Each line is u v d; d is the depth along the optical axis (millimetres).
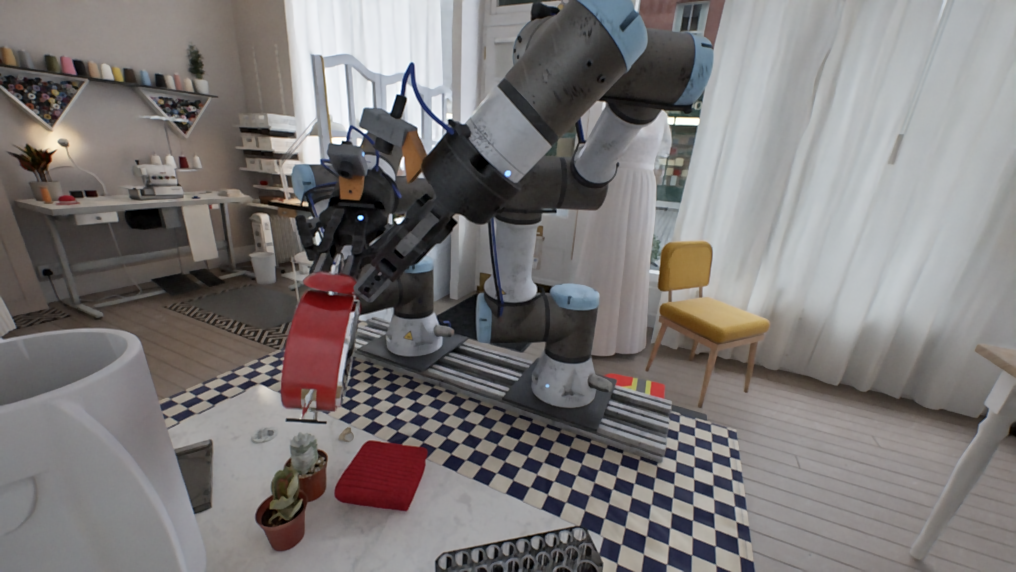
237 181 3789
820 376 2286
